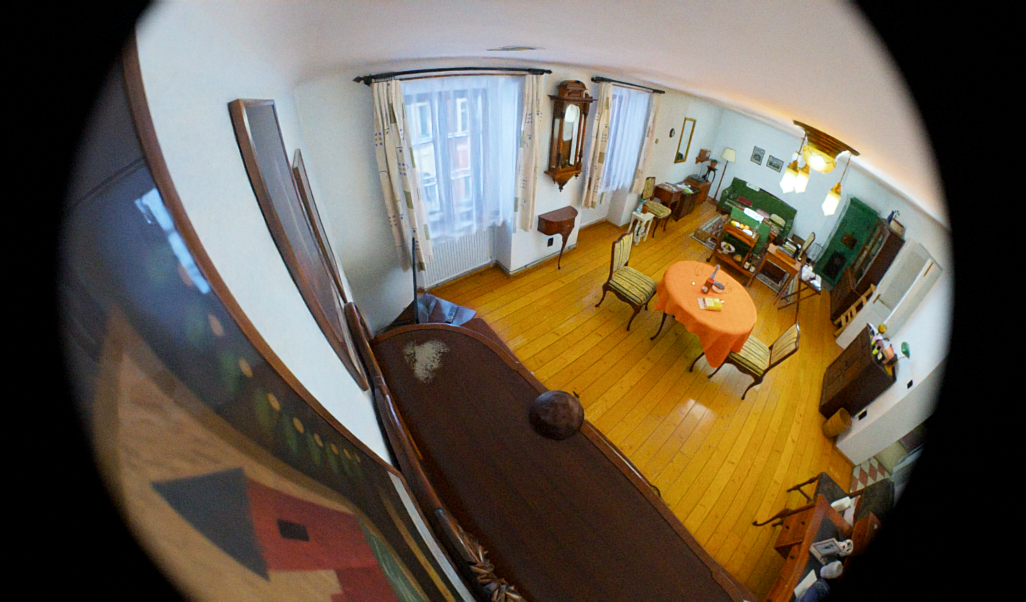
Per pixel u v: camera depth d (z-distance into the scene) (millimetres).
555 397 654
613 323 3030
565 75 2352
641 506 463
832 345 2506
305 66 764
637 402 2289
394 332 894
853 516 603
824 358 2367
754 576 898
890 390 1010
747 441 1828
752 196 5155
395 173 1869
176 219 70
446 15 434
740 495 1470
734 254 3726
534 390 740
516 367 808
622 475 520
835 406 1642
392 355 826
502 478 538
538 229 3384
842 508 693
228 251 146
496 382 770
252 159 218
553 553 401
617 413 2221
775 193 4744
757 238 3253
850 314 2525
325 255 838
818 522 662
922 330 800
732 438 1885
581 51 1013
